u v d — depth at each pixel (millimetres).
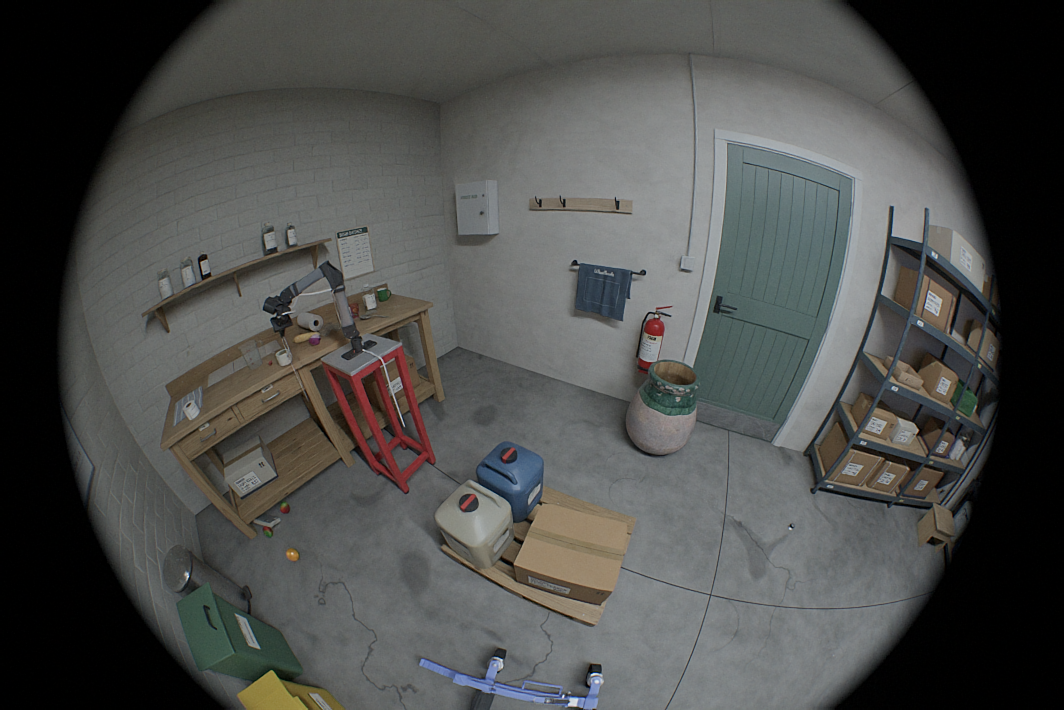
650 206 1557
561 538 913
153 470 511
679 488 1458
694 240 1496
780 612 572
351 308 1645
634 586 967
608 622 820
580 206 1788
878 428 773
